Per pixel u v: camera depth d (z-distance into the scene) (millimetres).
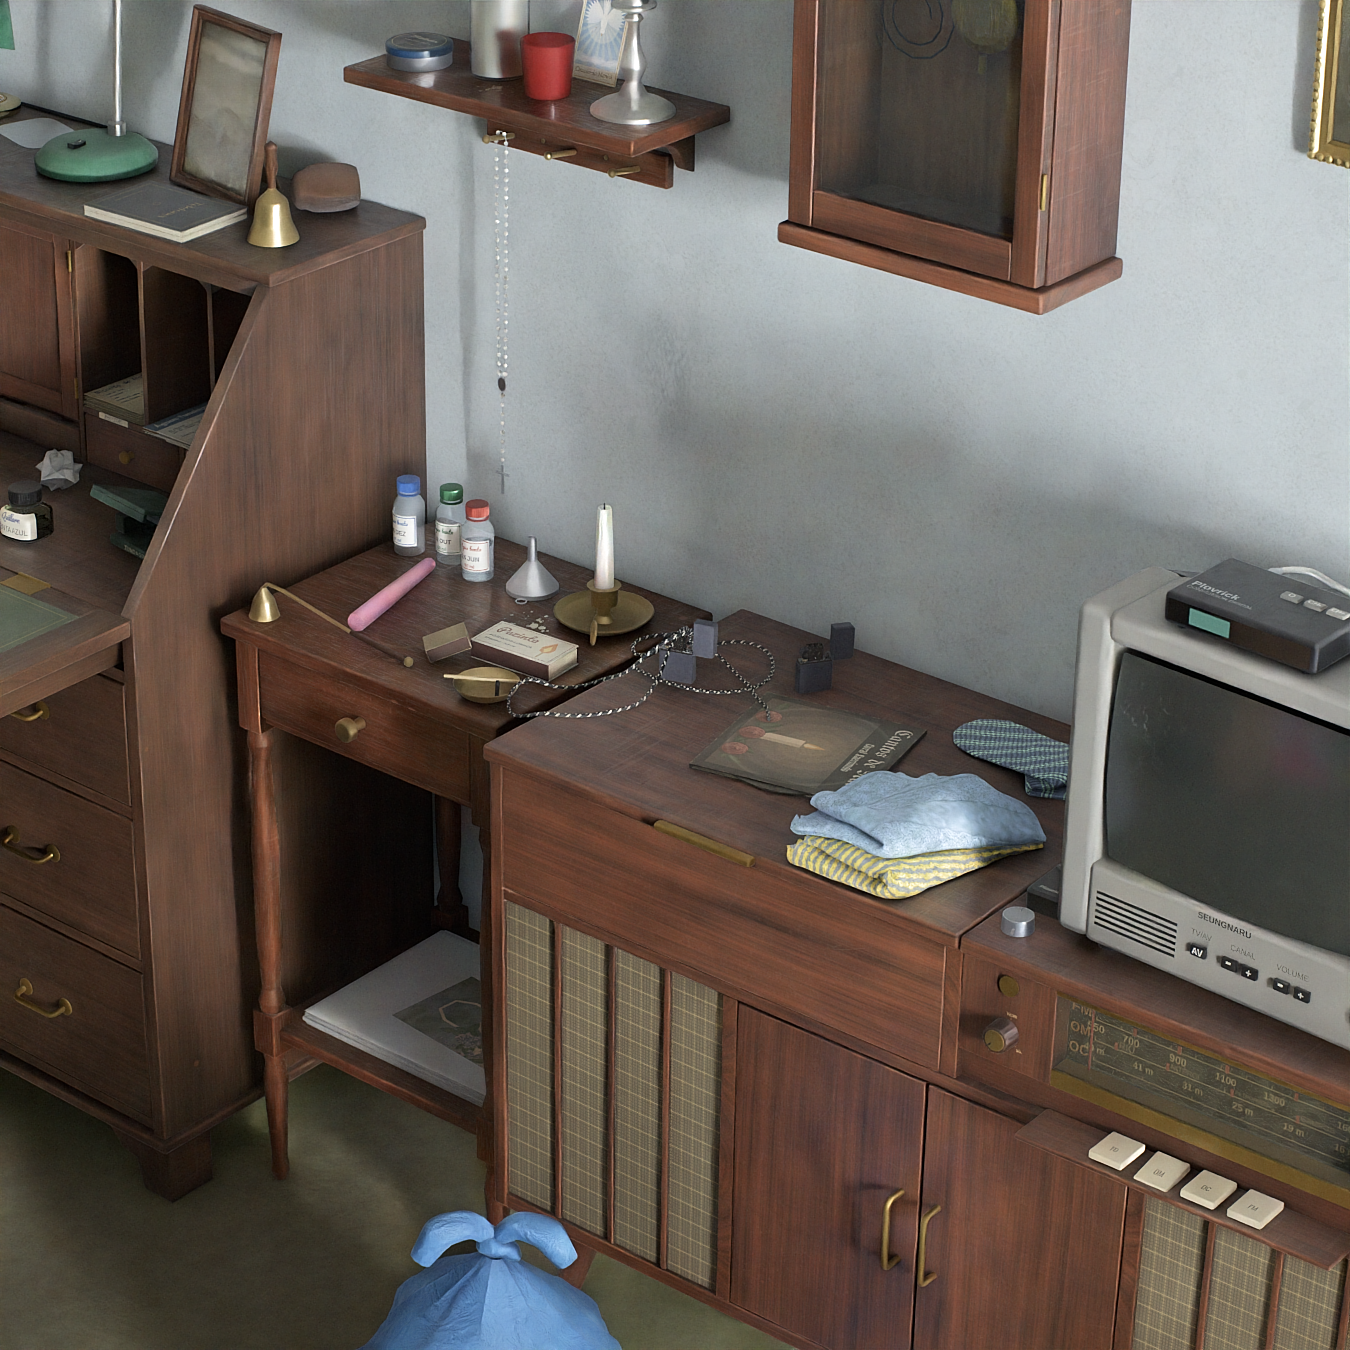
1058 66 3306
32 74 4440
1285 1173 3177
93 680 3971
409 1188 4270
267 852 4073
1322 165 3307
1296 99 3300
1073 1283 3384
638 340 3937
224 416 3911
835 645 3751
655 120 3680
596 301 3957
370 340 4068
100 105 4377
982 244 3409
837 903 3413
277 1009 4169
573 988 3705
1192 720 3118
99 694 3973
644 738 3667
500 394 4051
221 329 4059
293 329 3959
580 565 4114
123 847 4041
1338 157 3278
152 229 4006
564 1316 3498
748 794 3562
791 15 3647
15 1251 4133
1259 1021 3189
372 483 4144
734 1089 3594
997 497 3692
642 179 3834
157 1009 4110
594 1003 3692
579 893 3641
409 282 4092
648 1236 3764
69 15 4357
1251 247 3389
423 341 4142
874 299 3706
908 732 3676
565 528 4109
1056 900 3342
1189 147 3395
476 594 4019
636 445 3993
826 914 3428
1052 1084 3321
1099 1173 3254
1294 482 3450
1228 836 3129
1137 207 3457
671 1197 3719
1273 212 3360
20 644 3831
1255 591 3104
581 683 3828
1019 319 3595
